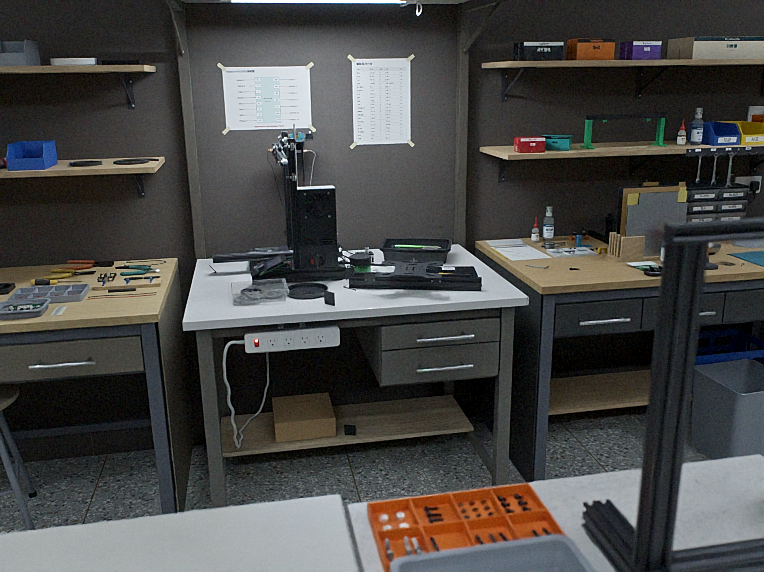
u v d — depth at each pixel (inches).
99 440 106.74
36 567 35.79
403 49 99.48
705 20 106.65
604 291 87.56
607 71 105.94
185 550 36.92
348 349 110.32
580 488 43.38
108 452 107.53
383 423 101.61
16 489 86.02
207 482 99.65
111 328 77.31
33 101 92.43
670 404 31.14
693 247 29.21
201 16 93.44
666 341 30.21
